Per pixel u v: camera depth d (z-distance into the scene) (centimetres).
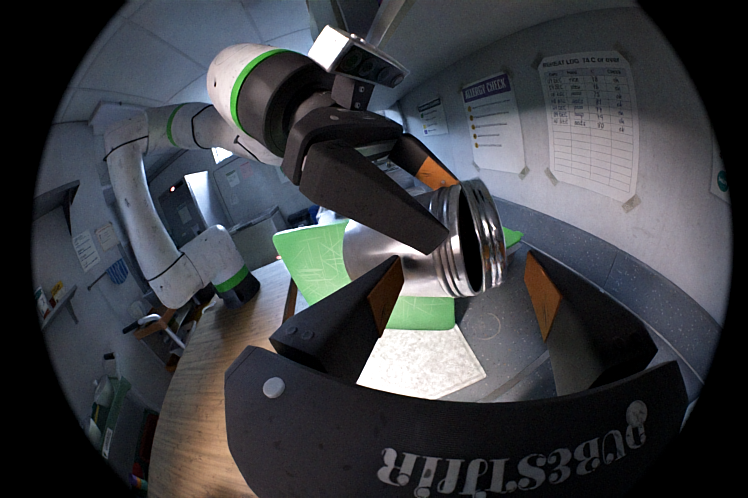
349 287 8.8
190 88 97.3
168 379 69.9
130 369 39.1
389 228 10.5
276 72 10.1
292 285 58.7
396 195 9.3
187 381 25.8
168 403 18.5
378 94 71.1
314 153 8.6
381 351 32.8
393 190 9.4
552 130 28.2
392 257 11.6
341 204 10.1
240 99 11.4
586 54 10.6
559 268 6.3
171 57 43.7
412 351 31.3
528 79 26.6
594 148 20.3
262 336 38.3
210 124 24.6
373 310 8.2
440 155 79.5
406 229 10.4
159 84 57.6
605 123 15.4
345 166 8.7
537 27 15.2
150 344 68.7
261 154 25.7
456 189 12.0
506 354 25.1
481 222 10.6
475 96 44.8
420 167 17.7
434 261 11.5
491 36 24.4
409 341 33.3
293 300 54.6
